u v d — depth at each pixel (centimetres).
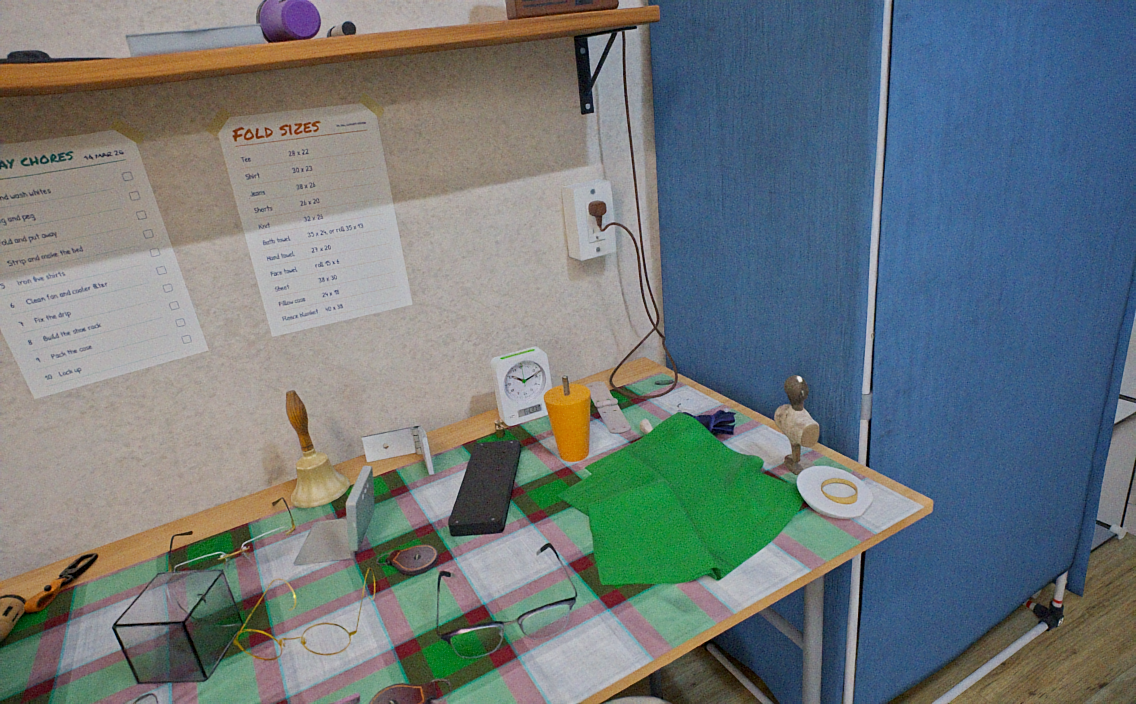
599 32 104.6
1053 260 111.5
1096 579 167.7
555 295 123.0
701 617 71.0
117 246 89.3
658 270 132.6
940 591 124.2
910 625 122.1
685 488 91.4
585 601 75.0
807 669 97.4
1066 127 102.8
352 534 85.1
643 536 83.1
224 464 103.6
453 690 66.4
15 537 93.2
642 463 95.9
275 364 103.1
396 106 101.1
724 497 88.5
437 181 107.0
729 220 111.4
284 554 88.9
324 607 79.1
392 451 108.5
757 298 110.4
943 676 147.9
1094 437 138.0
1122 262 122.4
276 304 100.7
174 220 91.7
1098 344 127.0
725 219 112.1
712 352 125.2
